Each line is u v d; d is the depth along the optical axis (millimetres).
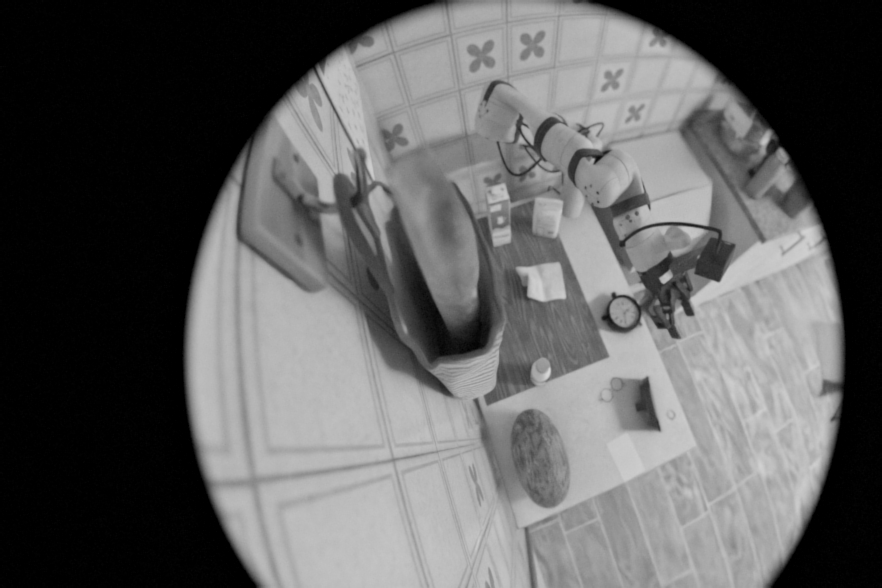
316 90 290
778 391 1746
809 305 1887
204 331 97
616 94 924
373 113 703
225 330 110
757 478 1626
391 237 360
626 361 1035
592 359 1036
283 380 142
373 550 172
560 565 1545
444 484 375
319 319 197
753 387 1755
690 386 1763
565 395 1009
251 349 124
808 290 1915
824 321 1858
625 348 1045
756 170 1021
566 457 850
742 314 1869
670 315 581
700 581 1501
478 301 279
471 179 1070
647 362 1033
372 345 284
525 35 667
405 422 308
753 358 1799
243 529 89
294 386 150
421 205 152
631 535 1575
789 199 964
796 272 1949
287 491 121
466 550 368
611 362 1034
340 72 406
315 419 160
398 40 574
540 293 1082
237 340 116
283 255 150
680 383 1768
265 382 128
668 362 1799
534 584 925
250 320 128
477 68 715
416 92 717
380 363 290
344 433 186
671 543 1558
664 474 1648
